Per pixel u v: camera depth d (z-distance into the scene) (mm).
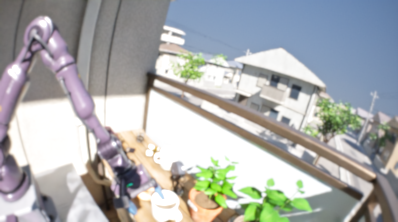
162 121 998
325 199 394
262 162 563
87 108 266
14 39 334
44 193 396
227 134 665
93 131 286
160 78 916
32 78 508
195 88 753
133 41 870
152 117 1083
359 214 258
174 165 732
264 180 561
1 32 241
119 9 711
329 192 385
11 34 304
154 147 909
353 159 335
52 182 464
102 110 908
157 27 935
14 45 350
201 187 504
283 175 507
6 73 139
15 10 255
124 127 1073
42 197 343
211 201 536
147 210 530
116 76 892
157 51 1019
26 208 194
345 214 332
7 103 157
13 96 165
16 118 485
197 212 490
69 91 239
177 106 876
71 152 827
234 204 669
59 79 215
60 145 756
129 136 998
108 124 974
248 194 388
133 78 981
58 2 439
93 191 1040
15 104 178
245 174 619
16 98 175
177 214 469
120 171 329
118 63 866
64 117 732
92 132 287
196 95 723
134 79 989
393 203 133
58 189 452
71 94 242
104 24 696
